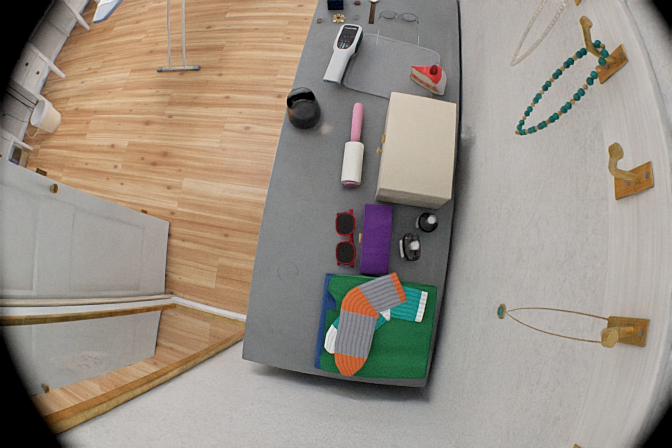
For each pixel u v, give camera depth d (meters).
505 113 0.579
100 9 0.992
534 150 0.451
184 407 0.492
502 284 0.508
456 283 0.761
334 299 0.791
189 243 1.693
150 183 1.748
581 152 0.322
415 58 0.923
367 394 0.793
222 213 1.721
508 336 0.444
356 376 0.783
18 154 1.753
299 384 0.793
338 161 0.872
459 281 0.741
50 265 0.766
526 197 0.467
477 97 0.768
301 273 0.825
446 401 0.632
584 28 0.200
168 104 1.834
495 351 0.475
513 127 0.538
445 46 0.938
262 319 0.805
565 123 0.360
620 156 0.170
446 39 0.944
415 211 0.851
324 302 0.791
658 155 0.174
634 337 0.174
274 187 0.860
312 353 0.792
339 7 0.947
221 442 0.412
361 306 0.755
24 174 0.623
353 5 0.965
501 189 0.574
